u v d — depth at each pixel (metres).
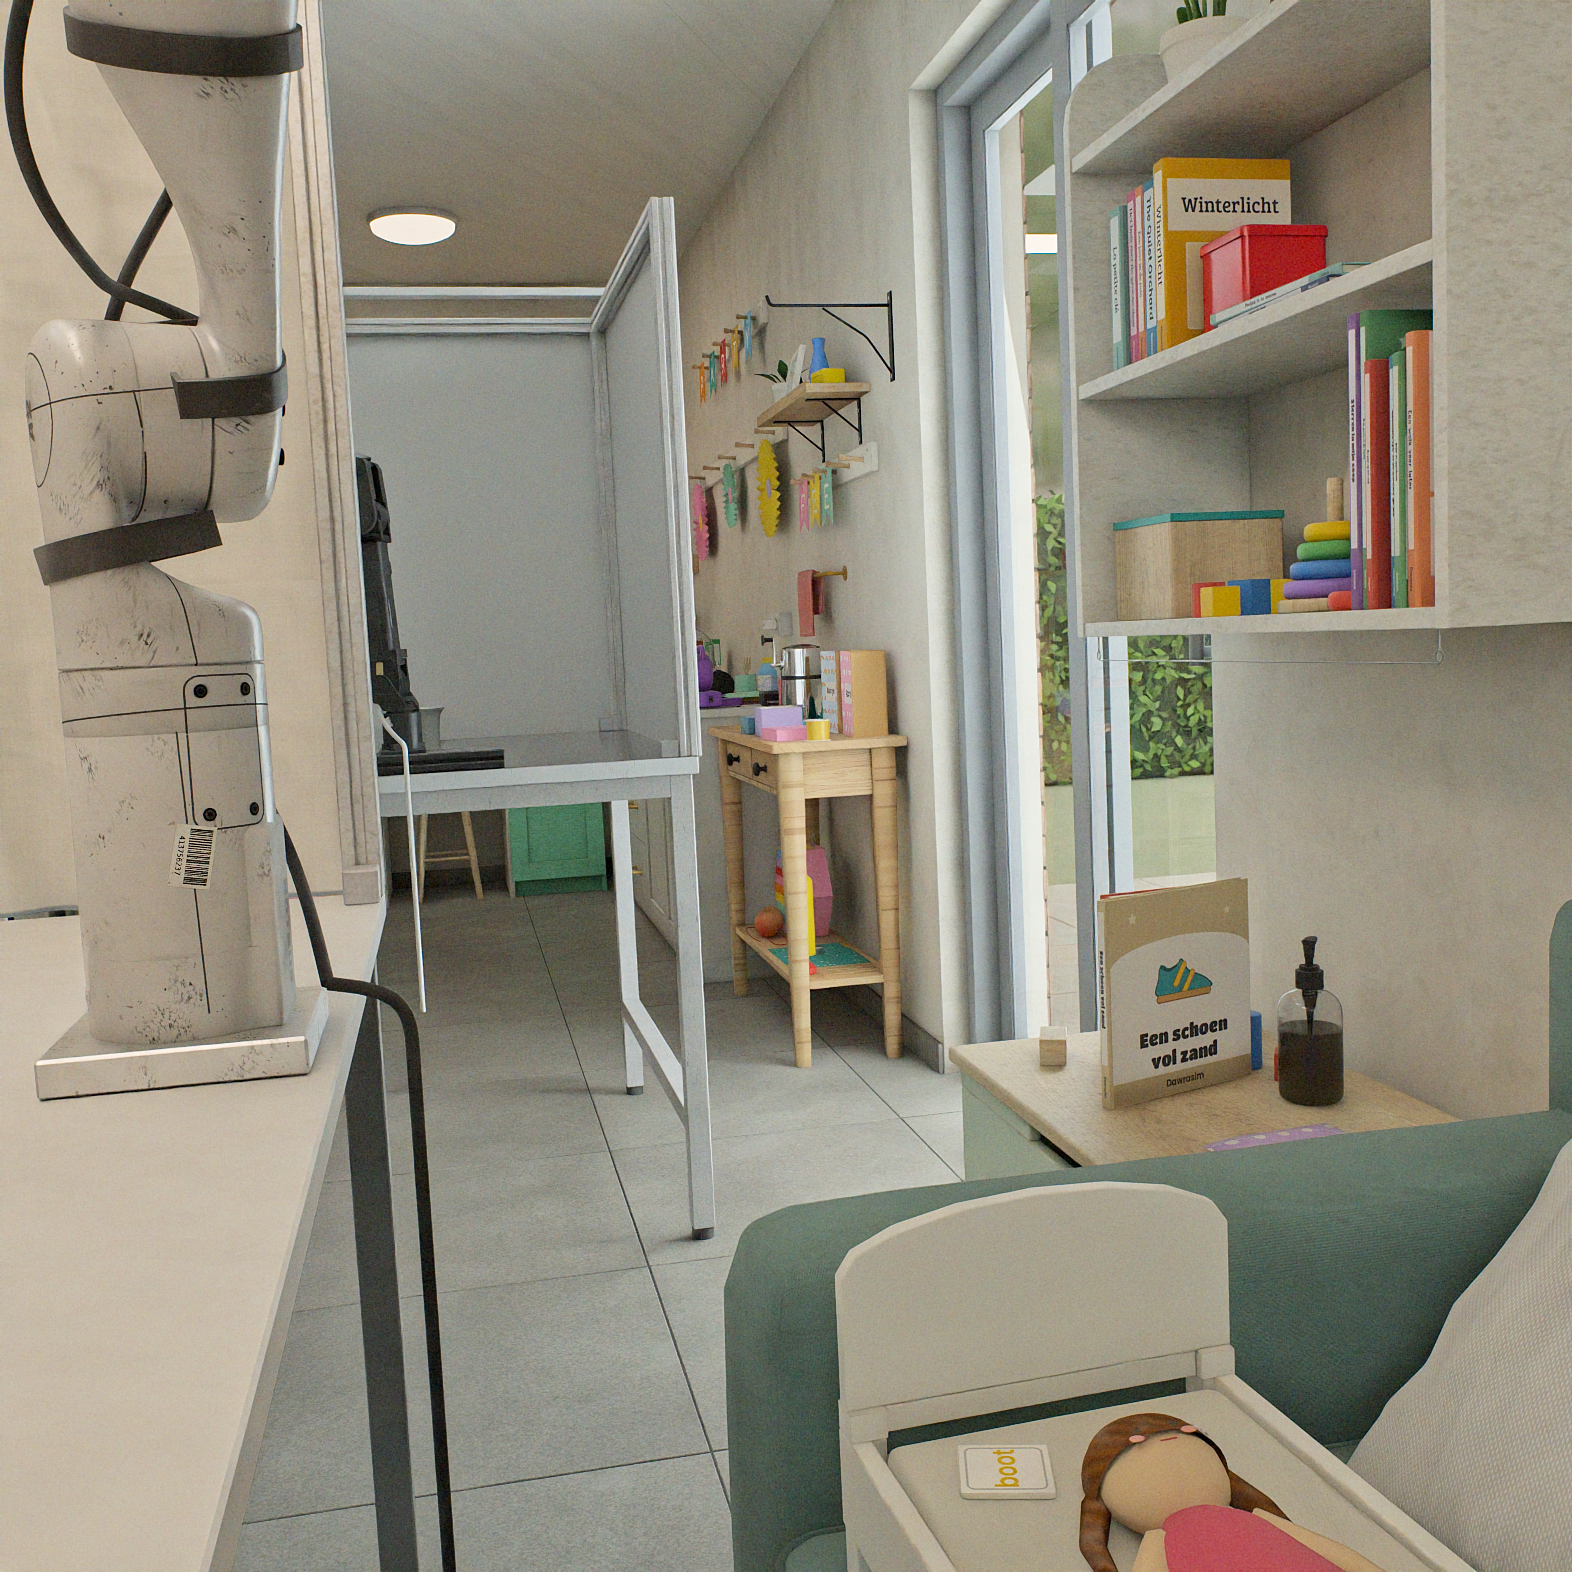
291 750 1.251
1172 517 1.851
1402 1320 1.099
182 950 0.715
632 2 3.805
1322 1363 1.088
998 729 3.401
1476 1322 0.950
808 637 4.576
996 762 3.427
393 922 5.907
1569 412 1.295
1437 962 1.728
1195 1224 0.958
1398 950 1.798
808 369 4.364
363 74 4.193
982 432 3.377
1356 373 1.405
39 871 1.241
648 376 2.803
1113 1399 1.057
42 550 0.703
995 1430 0.910
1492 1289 0.959
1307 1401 1.087
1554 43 1.264
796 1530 1.032
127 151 1.206
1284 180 1.819
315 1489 1.899
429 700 3.373
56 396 0.683
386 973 4.964
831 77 3.931
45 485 0.704
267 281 0.697
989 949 3.488
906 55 3.336
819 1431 1.024
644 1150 3.111
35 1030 0.835
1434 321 1.279
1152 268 1.836
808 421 4.227
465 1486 1.890
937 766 3.480
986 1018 3.500
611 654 3.420
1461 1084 1.700
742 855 4.377
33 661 1.230
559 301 6.699
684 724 2.542
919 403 3.405
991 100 3.198
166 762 0.707
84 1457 0.380
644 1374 2.157
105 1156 0.613
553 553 3.404
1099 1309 0.945
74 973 0.987
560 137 4.787
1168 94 1.705
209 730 0.716
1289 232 1.688
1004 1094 1.838
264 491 0.744
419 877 6.289
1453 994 1.703
